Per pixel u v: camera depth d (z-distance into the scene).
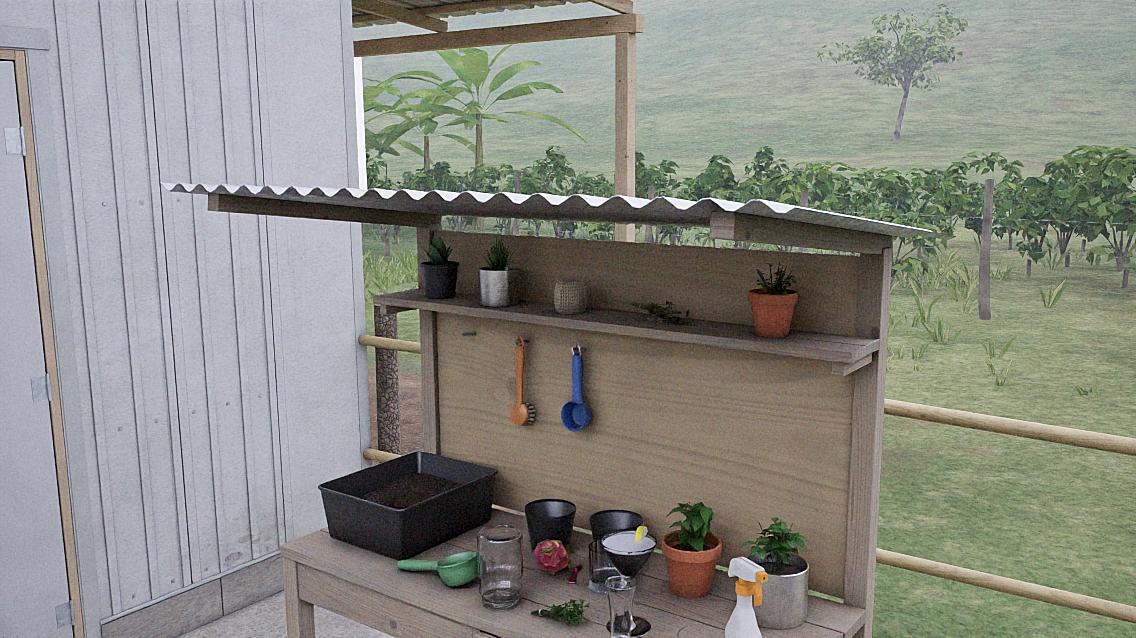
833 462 2.081
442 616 2.120
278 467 4.036
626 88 5.762
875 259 1.948
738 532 2.244
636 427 2.368
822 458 2.095
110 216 3.363
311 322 4.107
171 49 3.481
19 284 3.149
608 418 2.414
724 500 2.253
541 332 2.499
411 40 6.716
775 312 1.963
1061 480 5.420
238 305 3.803
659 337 2.081
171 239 3.555
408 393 7.431
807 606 2.083
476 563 2.185
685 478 2.307
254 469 3.950
